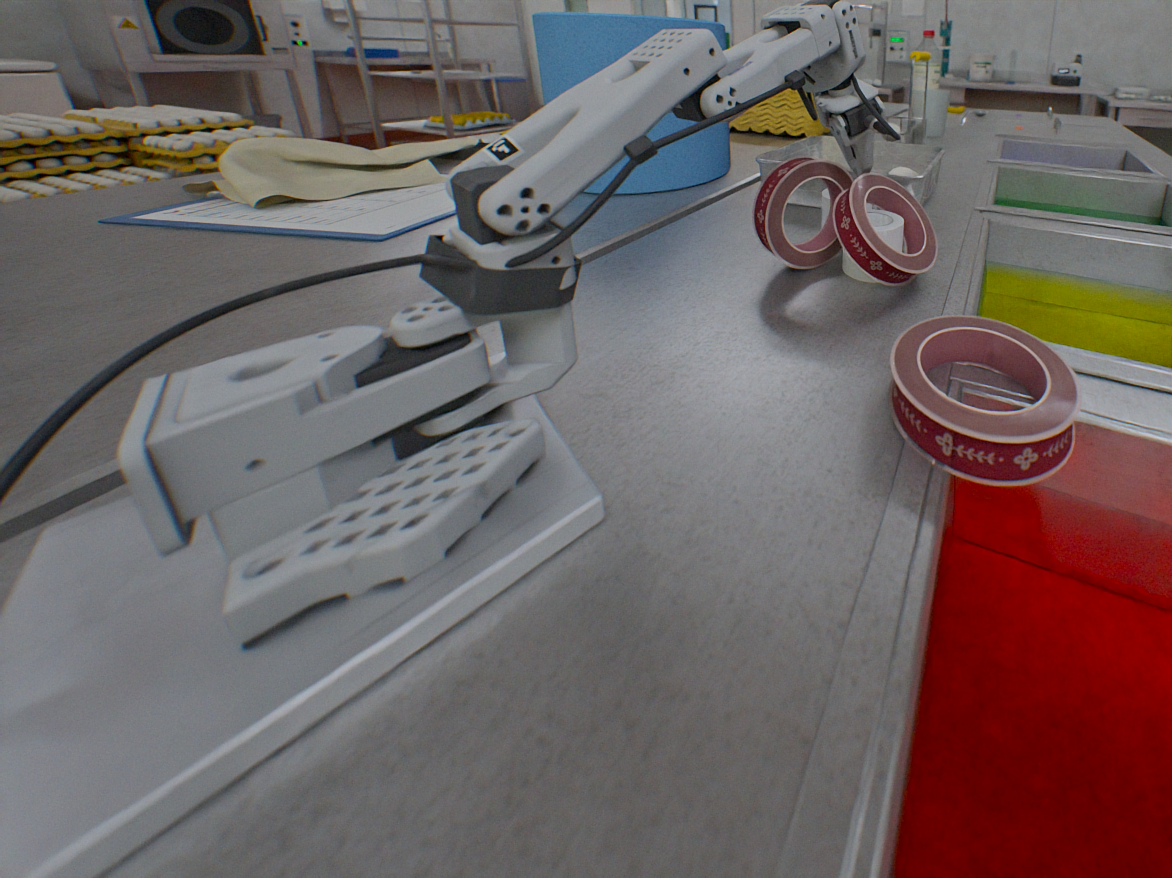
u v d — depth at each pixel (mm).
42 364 277
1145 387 288
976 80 3670
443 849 116
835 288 397
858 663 150
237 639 140
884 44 4289
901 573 177
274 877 111
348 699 141
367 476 178
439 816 121
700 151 671
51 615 148
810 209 593
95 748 121
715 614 166
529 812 122
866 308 367
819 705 143
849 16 353
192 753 121
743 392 273
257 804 121
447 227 499
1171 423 255
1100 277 534
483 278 189
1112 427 252
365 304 350
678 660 153
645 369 290
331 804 122
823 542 191
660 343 316
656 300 369
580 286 386
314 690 134
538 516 184
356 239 460
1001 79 3869
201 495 143
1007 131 1226
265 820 119
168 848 115
